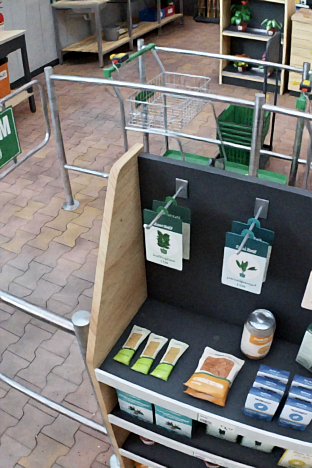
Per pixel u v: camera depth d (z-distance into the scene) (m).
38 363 2.038
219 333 1.000
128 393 0.990
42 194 3.132
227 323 1.021
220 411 0.844
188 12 7.441
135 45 5.952
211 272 0.943
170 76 4.858
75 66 5.343
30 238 2.761
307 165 2.090
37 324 2.227
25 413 1.819
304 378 0.790
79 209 2.973
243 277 0.787
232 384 0.892
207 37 6.209
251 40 4.443
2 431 1.736
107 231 0.822
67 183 2.872
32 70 5.076
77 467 1.614
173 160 0.822
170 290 1.043
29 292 2.403
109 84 2.246
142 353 0.958
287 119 3.934
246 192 0.777
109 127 3.896
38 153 3.603
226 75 4.538
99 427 1.436
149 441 1.217
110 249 0.844
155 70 5.041
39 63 5.147
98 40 4.980
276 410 0.833
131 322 1.037
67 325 1.029
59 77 2.361
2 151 2.242
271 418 0.798
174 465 1.200
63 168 2.793
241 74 4.457
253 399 0.781
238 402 0.857
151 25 6.122
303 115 1.873
